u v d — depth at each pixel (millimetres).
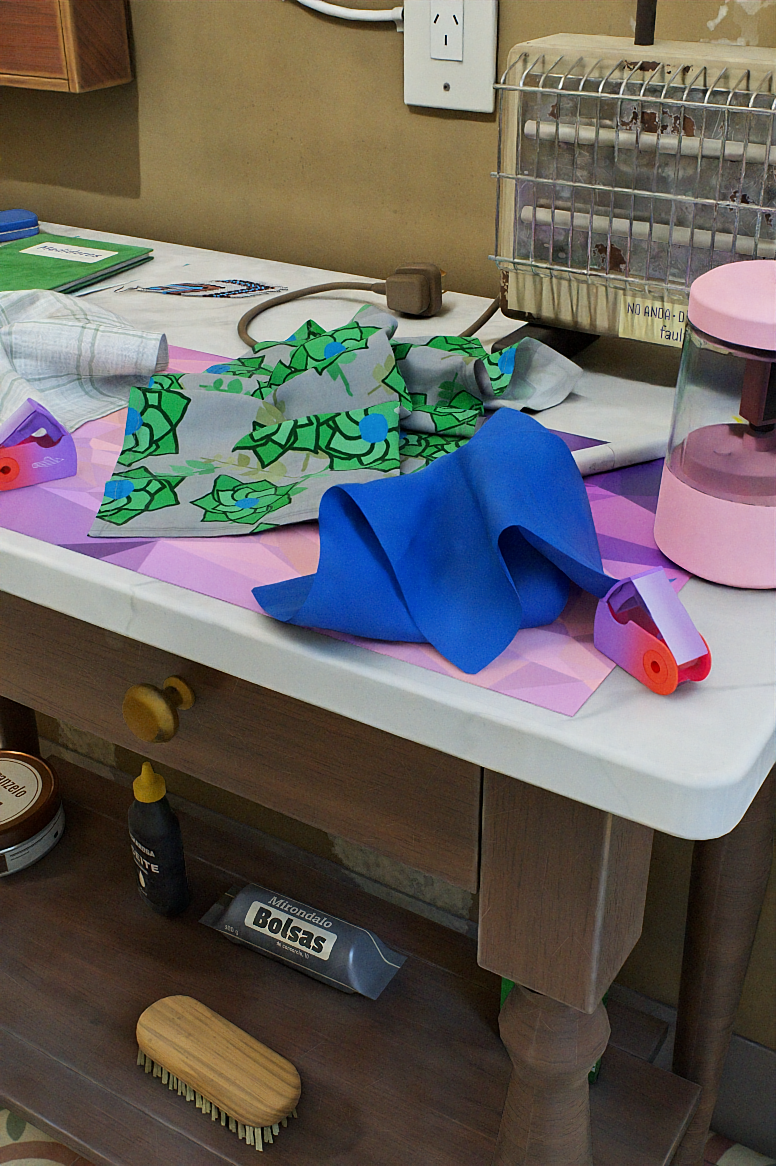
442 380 769
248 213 1092
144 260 1073
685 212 742
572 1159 709
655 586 523
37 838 1313
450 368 761
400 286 929
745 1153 1244
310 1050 1111
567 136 745
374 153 1002
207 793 1475
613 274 784
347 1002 1157
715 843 968
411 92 955
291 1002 1158
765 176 683
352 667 547
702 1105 1112
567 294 806
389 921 1244
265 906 1193
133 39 1078
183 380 779
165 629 601
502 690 527
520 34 899
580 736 500
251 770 683
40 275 1007
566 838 580
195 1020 1080
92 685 727
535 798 579
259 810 1437
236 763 687
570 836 578
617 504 673
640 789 490
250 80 1034
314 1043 1117
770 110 667
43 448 693
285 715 649
